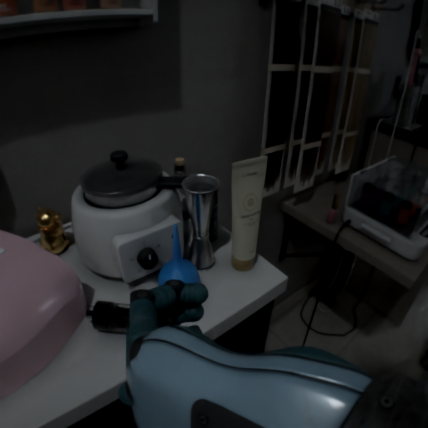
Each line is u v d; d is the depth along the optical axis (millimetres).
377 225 701
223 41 539
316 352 84
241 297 356
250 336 421
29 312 249
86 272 387
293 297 1277
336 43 620
